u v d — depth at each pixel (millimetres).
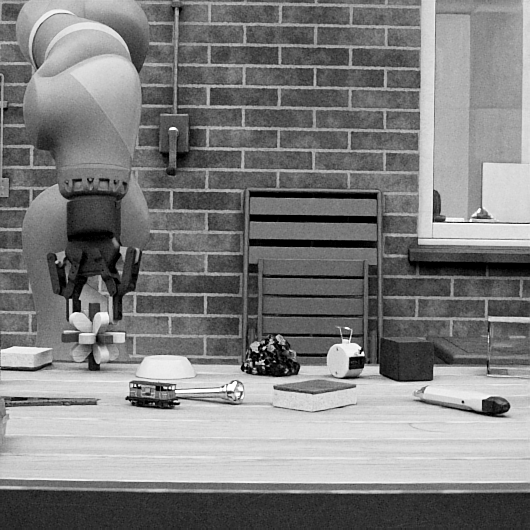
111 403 1239
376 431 1098
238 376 1487
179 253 3490
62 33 1700
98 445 1000
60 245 2085
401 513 845
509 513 848
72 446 993
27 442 1005
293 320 3400
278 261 3423
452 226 3544
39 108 1500
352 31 3476
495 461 956
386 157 3489
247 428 1105
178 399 1278
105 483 852
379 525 845
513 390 1389
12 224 3480
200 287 3494
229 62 3474
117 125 1517
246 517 841
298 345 3391
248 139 3482
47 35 1746
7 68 3465
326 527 843
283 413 1196
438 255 3461
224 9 3469
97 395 1295
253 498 840
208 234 3489
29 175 3476
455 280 3504
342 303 3409
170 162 3373
